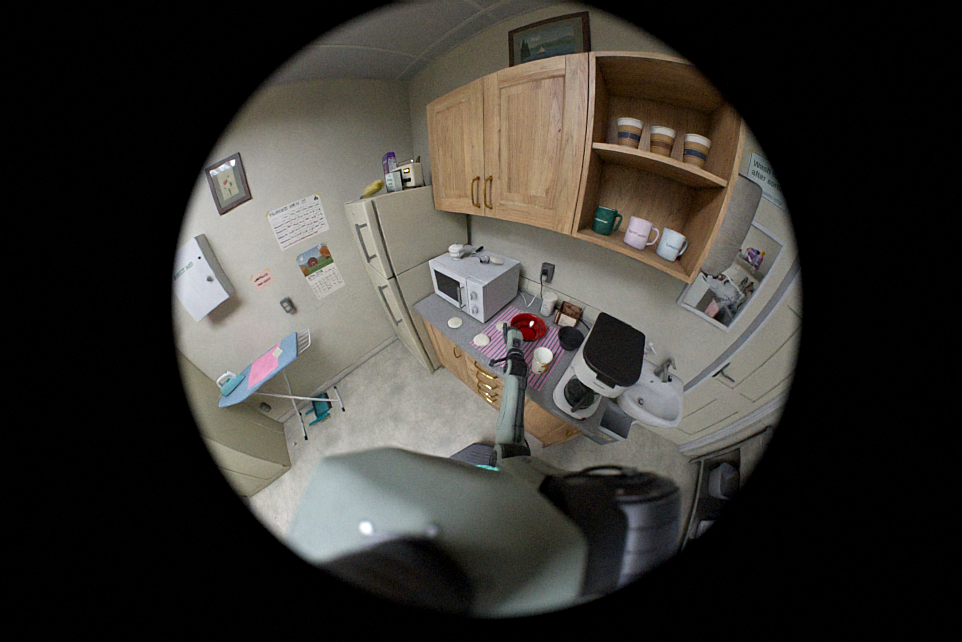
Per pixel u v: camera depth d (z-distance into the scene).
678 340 0.621
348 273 1.274
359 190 1.042
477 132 0.521
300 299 0.984
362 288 1.439
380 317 1.723
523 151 0.476
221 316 0.425
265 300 0.732
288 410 1.006
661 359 0.732
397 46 0.317
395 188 0.803
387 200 0.717
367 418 1.246
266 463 0.442
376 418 1.262
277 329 0.860
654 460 0.804
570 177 0.437
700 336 0.518
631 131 0.279
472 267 0.959
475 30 0.290
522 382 0.488
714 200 0.205
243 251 0.500
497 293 0.955
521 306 1.109
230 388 0.407
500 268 0.946
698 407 0.635
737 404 0.373
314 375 1.239
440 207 0.905
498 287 0.935
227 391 0.379
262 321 0.736
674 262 0.400
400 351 1.883
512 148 0.491
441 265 0.992
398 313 1.141
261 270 0.655
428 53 0.445
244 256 0.516
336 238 1.072
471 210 0.777
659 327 0.686
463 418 1.340
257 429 0.567
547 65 0.233
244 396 0.448
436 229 1.034
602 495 0.074
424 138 1.038
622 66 0.147
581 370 0.458
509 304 1.126
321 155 0.679
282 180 0.553
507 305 1.119
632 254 0.430
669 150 0.248
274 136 0.348
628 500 0.062
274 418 0.858
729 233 0.192
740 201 0.132
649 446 0.917
